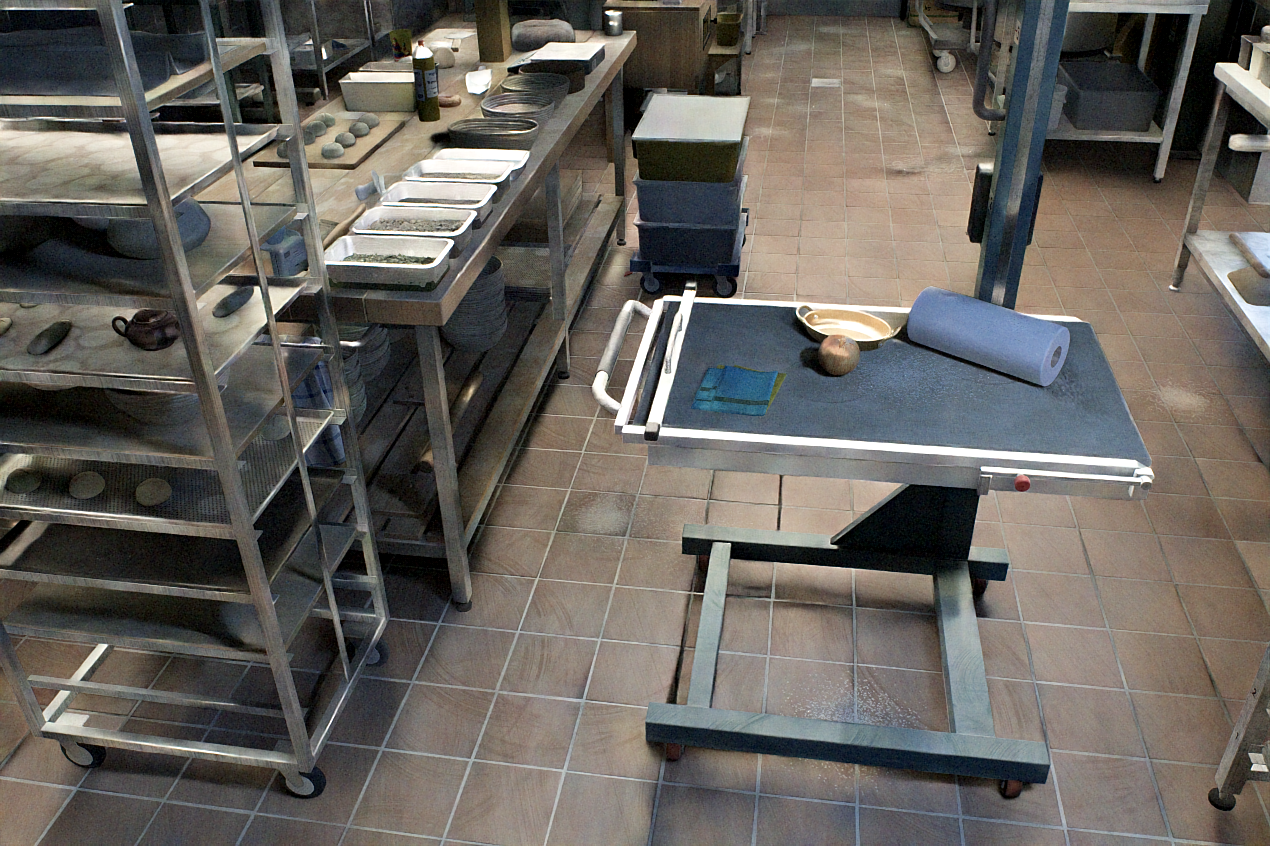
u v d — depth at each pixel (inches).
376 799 88.67
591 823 86.19
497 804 87.98
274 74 73.33
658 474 128.02
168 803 88.67
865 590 109.43
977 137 236.62
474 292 129.94
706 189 158.72
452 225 96.75
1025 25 79.28
